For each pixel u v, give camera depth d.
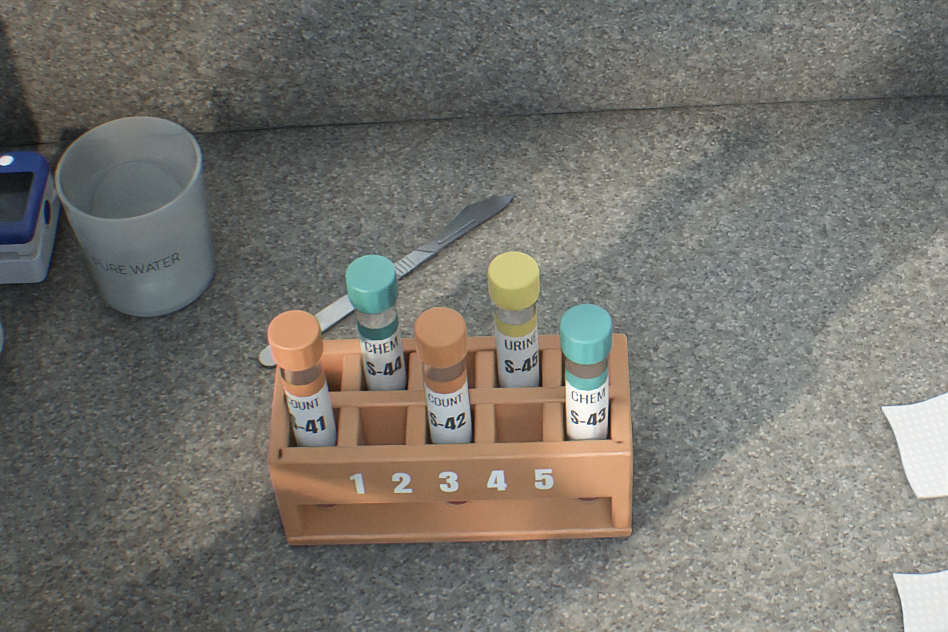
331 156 0.854
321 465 0.664
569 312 0.647
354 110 0.862
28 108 0.822
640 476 0.745
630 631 0.694
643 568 0.715
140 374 0.754
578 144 0.875
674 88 0.887
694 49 0.870
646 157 0.873
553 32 0.846
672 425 0.765
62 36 0.794
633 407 0.769
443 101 0.868
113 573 0.686
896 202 0.868
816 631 0.702
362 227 0.825
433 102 0.867
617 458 0.681
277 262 0.805
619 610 0.700
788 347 0.800
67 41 0.797
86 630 0.667
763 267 0.831
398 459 0.667
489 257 0.820
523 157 0.866
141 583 0.684
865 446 0.767
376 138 0.866
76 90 0.820
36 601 0.673
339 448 0.667
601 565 0.714
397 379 0.690
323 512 0.710
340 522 0.707
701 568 0.717
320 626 0.681
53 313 0.772
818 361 0.796
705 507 0.738
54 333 0.764
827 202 0.864
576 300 0.807
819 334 0.807
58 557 0.688
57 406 0.738
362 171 0.849
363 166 0.852
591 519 0.721
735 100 0.901
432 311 0.641
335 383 0.713
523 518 0.718
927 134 0.903
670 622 0.699
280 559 0.699
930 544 0.735
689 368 0.787
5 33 0.786
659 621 0.699
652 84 0.883
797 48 0.881
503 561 0.710
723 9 0.853
